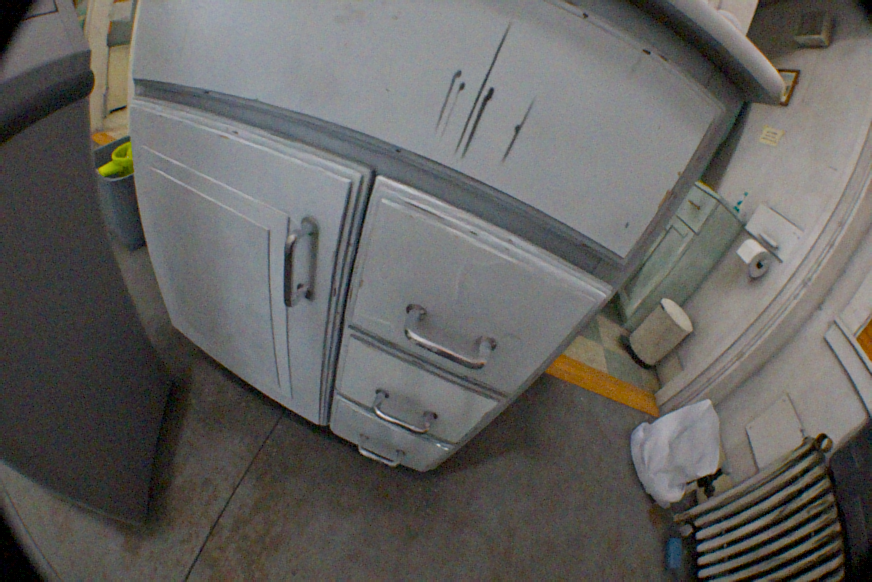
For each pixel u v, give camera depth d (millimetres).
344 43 150
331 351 341
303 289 274
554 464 691
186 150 220
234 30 147
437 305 242
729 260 974
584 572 459
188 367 517
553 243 217
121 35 910
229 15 139
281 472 464
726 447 699
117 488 196
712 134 132
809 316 534
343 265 259
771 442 512
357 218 232
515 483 621
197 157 222
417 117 172
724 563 336
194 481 361
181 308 391
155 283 608
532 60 138
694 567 459
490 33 134
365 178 211
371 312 265
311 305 290
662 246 1251
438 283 230
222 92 181
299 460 499
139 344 337
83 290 191
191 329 425
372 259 232
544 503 595
